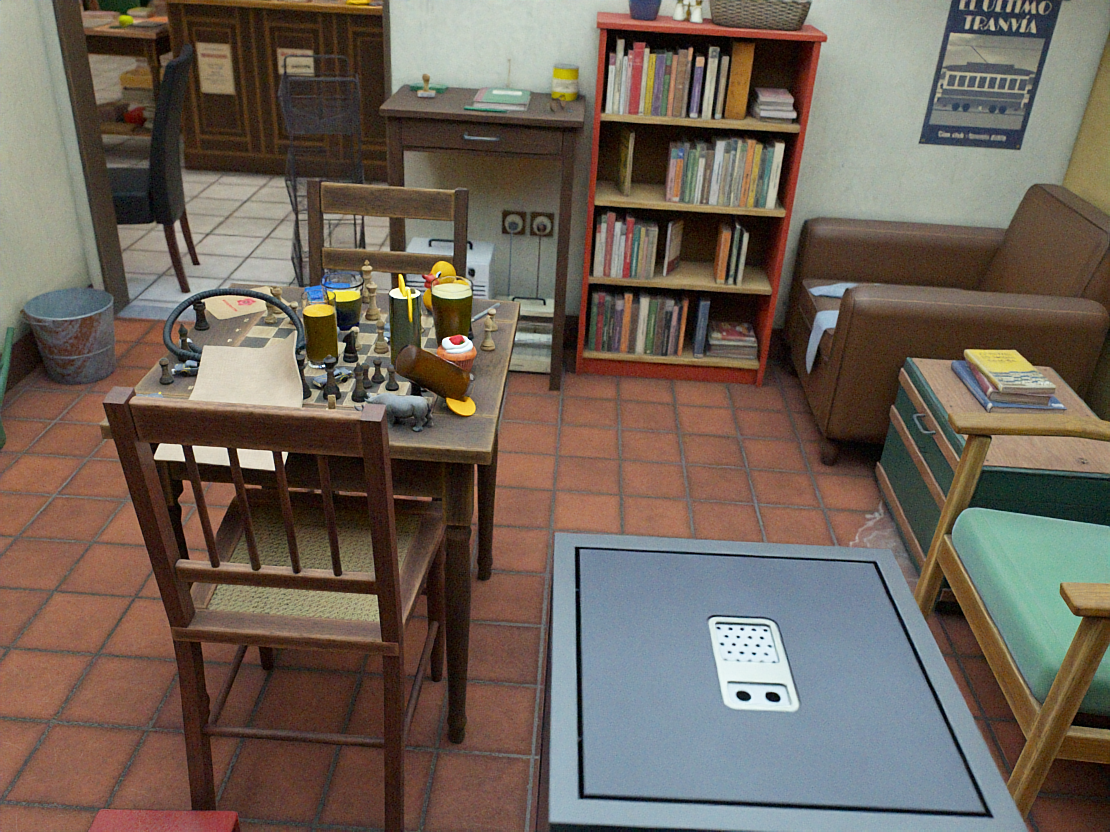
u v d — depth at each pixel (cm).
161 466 170.0
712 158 317.4
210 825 170.7
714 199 323.5
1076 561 196.6
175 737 198.5
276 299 198.8
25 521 259.9
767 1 293.0
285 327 200.3
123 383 331.2
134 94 706.7
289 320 201.9
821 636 105.1
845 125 332.1
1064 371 282.7
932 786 87.9
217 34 529.7
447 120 299.3
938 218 346.0
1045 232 304.7
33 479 277.6
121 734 198.4
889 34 317.7
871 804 85.8
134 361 346.1
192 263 430.9
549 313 341.3
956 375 267.3
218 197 521.7
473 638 229.0
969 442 212.0
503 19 320.9
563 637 102.8
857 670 100.7
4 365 300.7
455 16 321.1
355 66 534.9
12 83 313.4
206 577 153.9
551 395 339.9
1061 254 292.9
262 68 537.1
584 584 110.8
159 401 133.3
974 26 315.2
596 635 103.3
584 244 356.6
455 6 319.7
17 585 237.1
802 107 308.1
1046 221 307.1
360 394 173.1
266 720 203.7
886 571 115.9
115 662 216.1
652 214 349.5
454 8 320.0
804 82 307.6
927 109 328.2
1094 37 315.3
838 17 315.9
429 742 200.8
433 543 184.1
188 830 169.6
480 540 242.3
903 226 336.2
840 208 345.9
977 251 334.8
